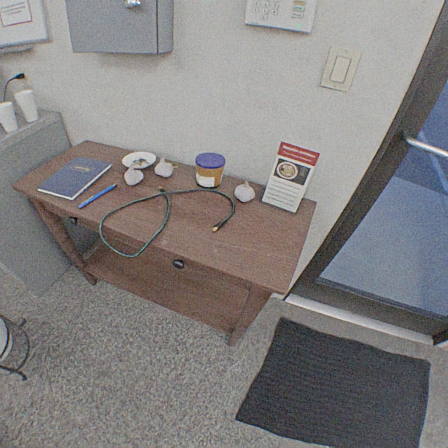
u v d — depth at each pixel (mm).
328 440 836
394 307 1144
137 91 774
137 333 1189
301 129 673
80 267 1185
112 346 1126
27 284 1148
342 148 663
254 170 840
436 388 978
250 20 484
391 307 1153
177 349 1148
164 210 715
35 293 1227
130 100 811
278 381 1050
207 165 717
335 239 988
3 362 973
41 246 1168
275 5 437
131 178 756
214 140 813
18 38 731
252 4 453
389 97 513
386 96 514
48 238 1197
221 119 747
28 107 838
